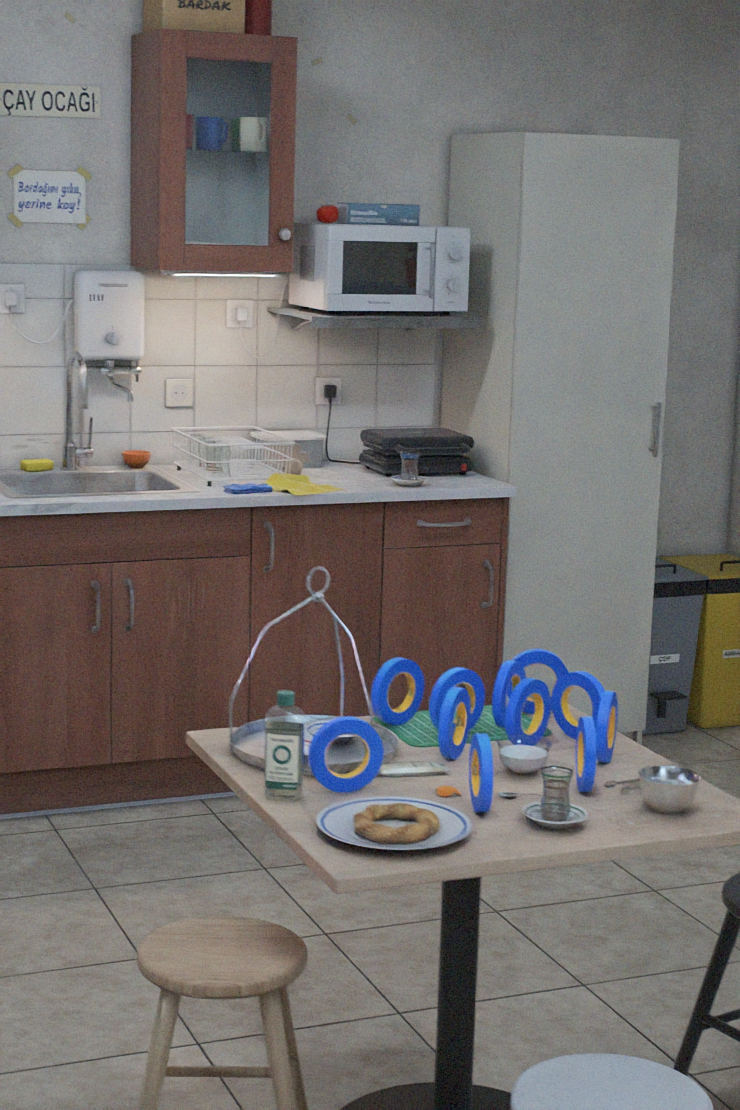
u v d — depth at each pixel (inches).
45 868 185.04
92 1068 143.37
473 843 114.19
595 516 219.99
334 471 218.09
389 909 177.10
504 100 227.52
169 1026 120.01
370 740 122.99
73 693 196.86
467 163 221.62
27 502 190.40
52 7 204.76
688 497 248.71
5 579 191.67
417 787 124.68
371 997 157.56
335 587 206.19
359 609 207.84
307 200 220.29
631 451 220.18
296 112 217.71
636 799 123.56
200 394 219.47
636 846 115.17
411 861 110.77
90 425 212.33
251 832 197.23
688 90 236.98
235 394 221.14
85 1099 138.47
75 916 173.09
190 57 199.11
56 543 193.02
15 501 190.78
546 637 220.59
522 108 228.64
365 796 122.49
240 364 220.66
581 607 221.65
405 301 211.39
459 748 131.63
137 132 207.92
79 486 211.26
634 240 214.93
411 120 223.38
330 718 137.69
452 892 128.09
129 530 195.78
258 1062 145.18
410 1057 146.80
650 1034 152.15
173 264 202.58
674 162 214.98
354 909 176.83
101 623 196.56
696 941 171.66
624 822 118.90
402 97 222.39
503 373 215.10
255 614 203.13
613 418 218.38
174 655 200.42
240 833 196.82
